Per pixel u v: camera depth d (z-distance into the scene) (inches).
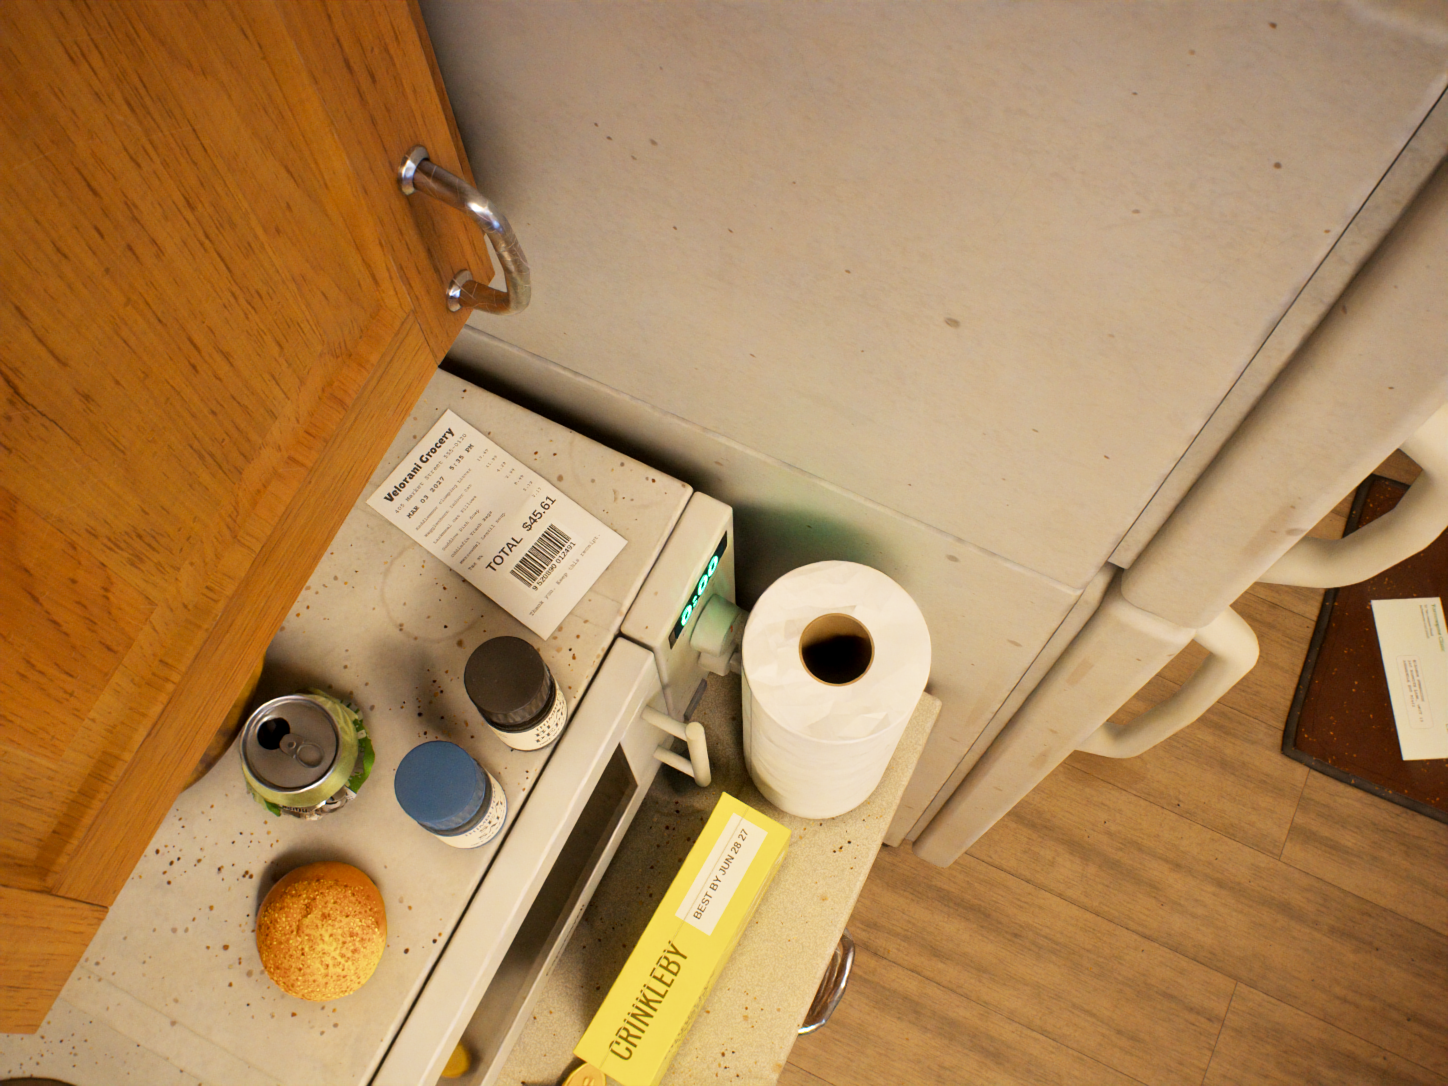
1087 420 25.22
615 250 27.66
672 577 33.81
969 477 29.55
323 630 33.38
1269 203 18.14
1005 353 24.45
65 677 19.27
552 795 32.03
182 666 22.25
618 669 33.04
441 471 34.68
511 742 31.11
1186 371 22.42
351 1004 30.44
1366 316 19.31
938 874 76.46
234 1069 30.00
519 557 33.87
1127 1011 73.87
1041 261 21.56
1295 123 16.71
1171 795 77.77
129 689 21.46
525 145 25.57
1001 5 17.19
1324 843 76.74
